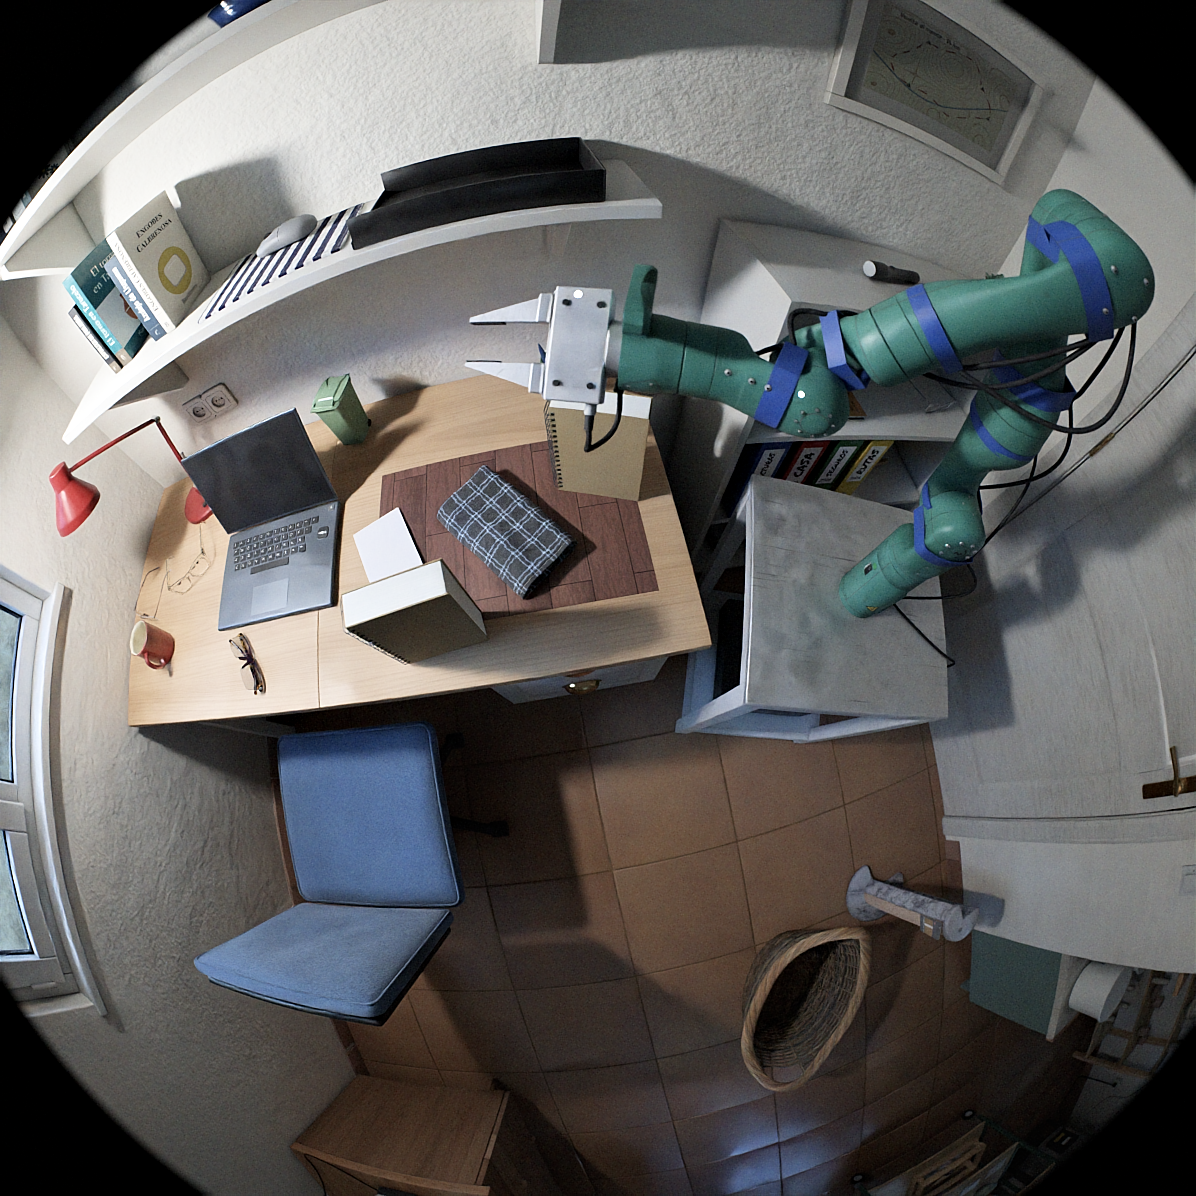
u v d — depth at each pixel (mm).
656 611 743
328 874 795
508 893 1211
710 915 1200
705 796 1333
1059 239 115
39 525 361
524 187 366
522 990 1092
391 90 271
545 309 343
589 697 1427
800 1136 783
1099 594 635
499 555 733
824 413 330
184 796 759
